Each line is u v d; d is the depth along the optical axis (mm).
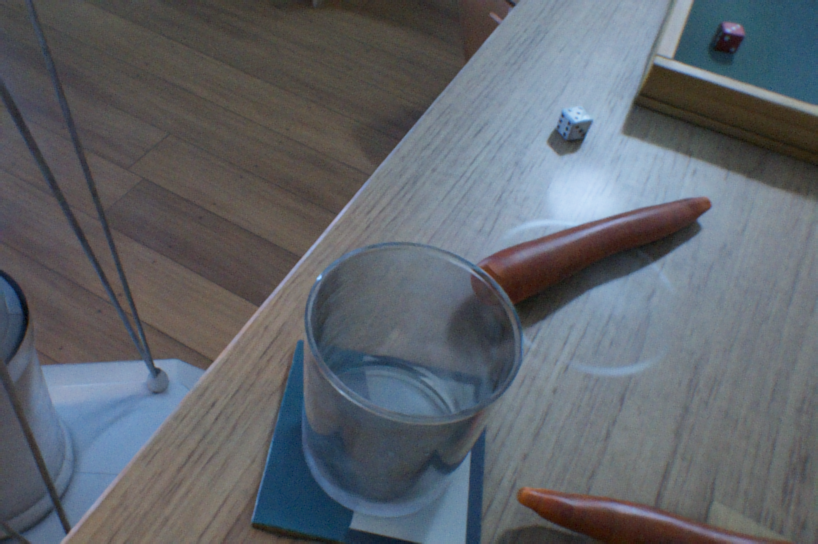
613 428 373
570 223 463
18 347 727
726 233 469
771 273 451
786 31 612
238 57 1935
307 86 1884
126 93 1802
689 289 437
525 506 329
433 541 323
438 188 472
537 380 387
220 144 1717
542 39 592
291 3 2120
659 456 365
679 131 532
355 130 1792
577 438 367
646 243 458
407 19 2122
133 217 1550
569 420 373
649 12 632
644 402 384
